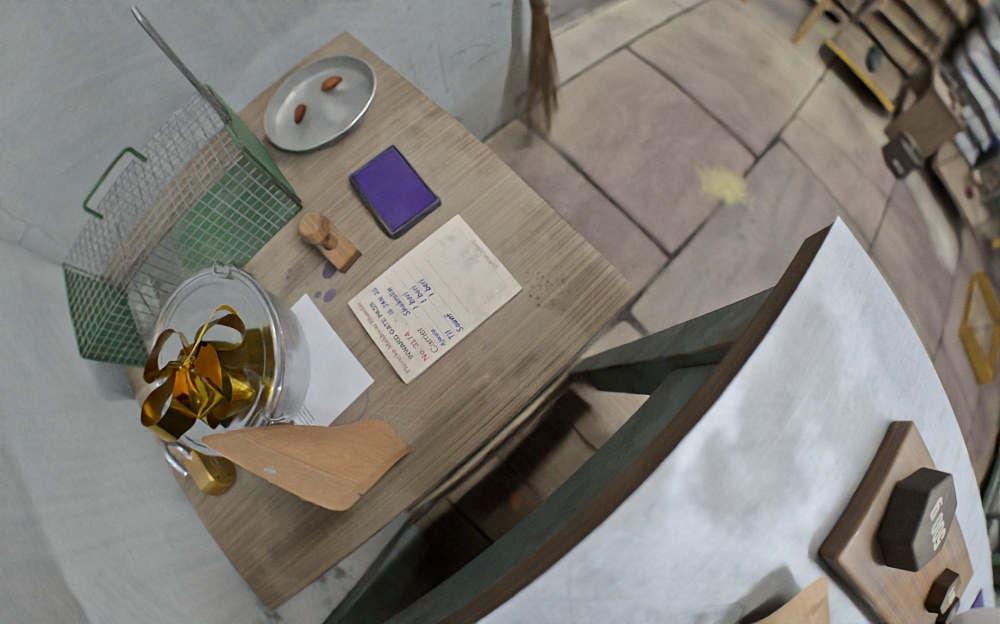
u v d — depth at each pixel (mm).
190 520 326
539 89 916
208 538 331
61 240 310
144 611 166
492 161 432
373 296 384
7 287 193
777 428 149
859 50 1168
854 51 1160
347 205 419
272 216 385
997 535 544
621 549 138
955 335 1009
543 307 395
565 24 1274
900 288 1057
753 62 1269
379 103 453
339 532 338
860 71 1128
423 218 413
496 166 431
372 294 384
